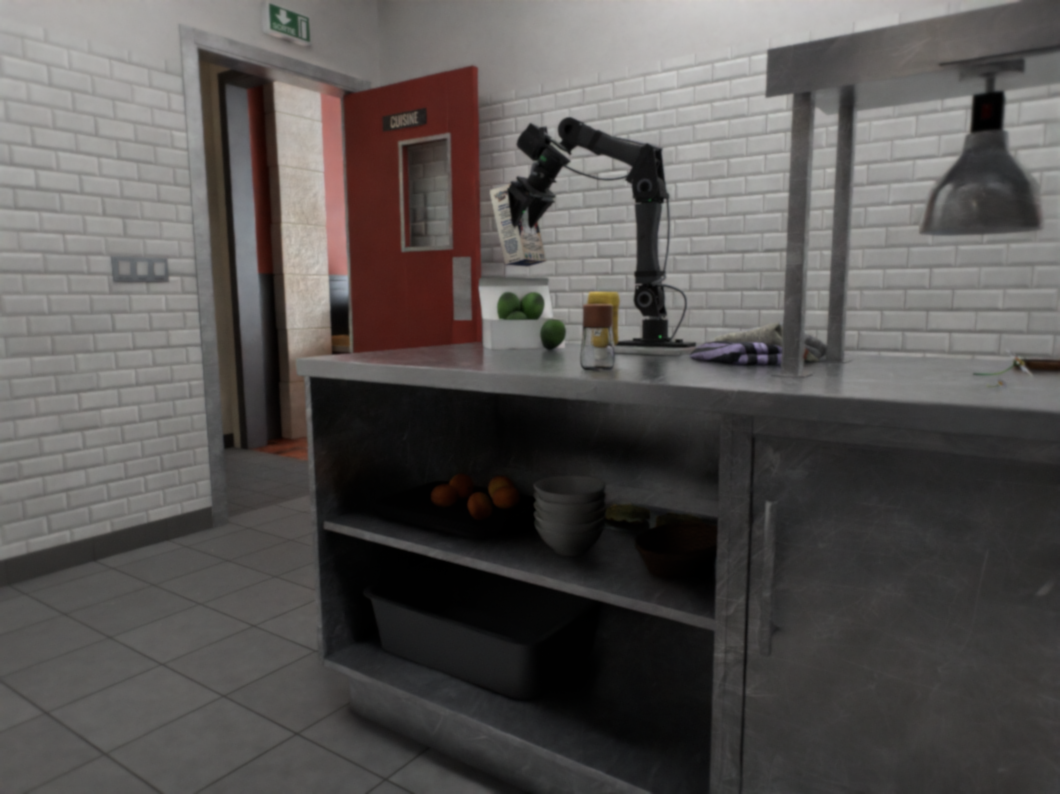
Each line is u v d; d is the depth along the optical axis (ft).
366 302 13.022
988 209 3.758
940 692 3.351
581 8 10.687
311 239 17.819
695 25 9.778
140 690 6.493
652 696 5.312
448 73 11.394
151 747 5.672
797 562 3.652
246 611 8.107
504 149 11.741
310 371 5.467
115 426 9.794
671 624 6.466
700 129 9.907
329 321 18.454
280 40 11.385
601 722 4.993
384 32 12.877
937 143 8.376
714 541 4.894
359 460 6.058
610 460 6.832
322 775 5.329
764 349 4.790
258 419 16.822
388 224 12.495
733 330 9.979
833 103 4.661
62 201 9.069
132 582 8.949
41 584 8.903
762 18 9.288
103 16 9.290
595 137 5.893
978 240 8.264
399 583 6.305
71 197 9.148
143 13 9.685
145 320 10.012
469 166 11.378
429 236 12.850
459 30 11.962
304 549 10.077
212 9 10.453
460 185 11.522
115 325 9.695
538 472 7.318
